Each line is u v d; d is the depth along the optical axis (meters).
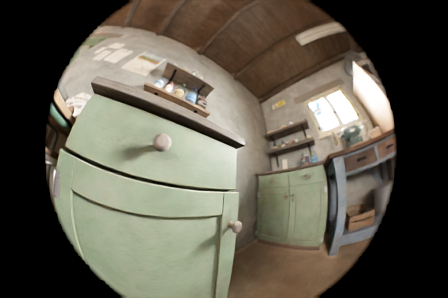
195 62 1.014
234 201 0.265
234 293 0.156
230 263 0.183
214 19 0.604
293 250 0.474
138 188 0.131
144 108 0.177
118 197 0.100
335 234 0.229
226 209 0.239
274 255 0.495
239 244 0.717
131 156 0.135
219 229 0.215
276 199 0.846
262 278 0.253
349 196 0.435
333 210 0.529
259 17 0.485
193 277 0.113
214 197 0.228
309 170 0.669
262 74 1.523
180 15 0.449
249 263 0.453
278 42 0.833
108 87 0.095
